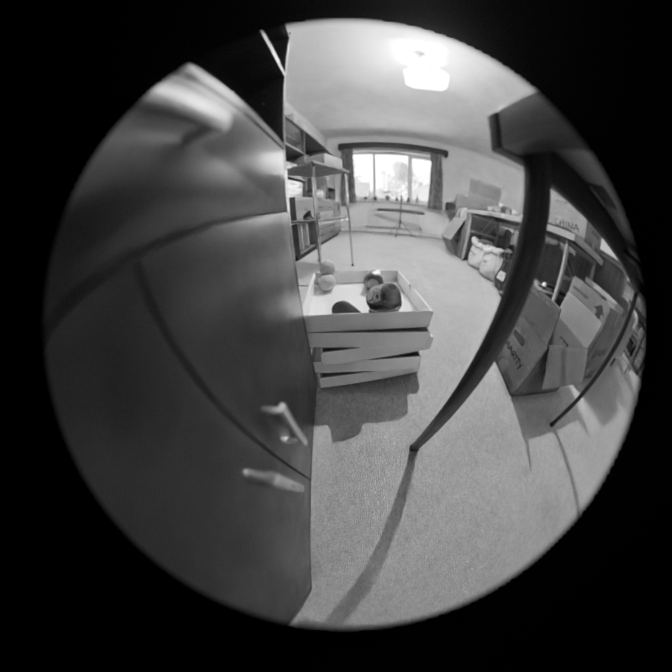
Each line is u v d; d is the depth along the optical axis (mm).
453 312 1010
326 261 700
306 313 545
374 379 640
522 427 374
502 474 276
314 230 2249
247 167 115
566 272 703
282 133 179
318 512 289
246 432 126
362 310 598
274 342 216
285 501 157
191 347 78
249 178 125
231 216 111
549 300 314
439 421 293
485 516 190
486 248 1464
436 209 3306
